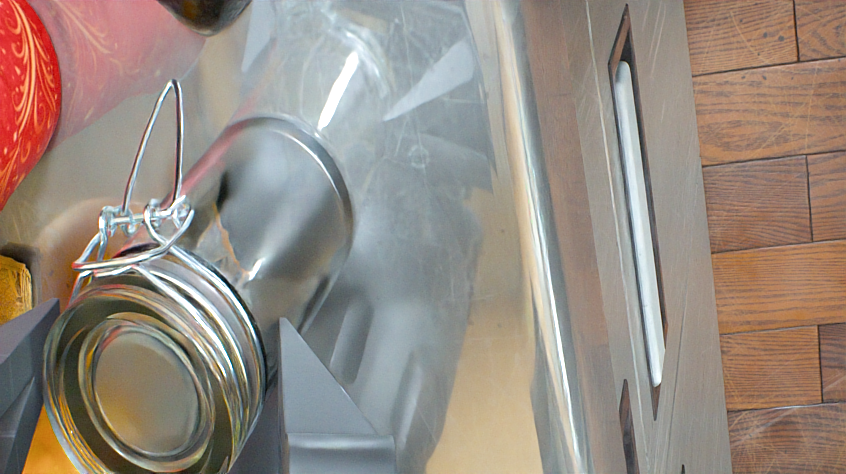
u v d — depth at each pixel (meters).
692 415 0.826
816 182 1.129
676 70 0.875
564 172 0.339
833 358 1.200
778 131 1.116
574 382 0.343
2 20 0.302
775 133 1.118
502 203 0.317
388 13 0.301
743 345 1.214
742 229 1.164
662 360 0.650
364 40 0.305
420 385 0.344
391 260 0.330
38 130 0.314
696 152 0.985
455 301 0.331
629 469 0.562
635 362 0.591
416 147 0.315
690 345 0.841
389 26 0.302
